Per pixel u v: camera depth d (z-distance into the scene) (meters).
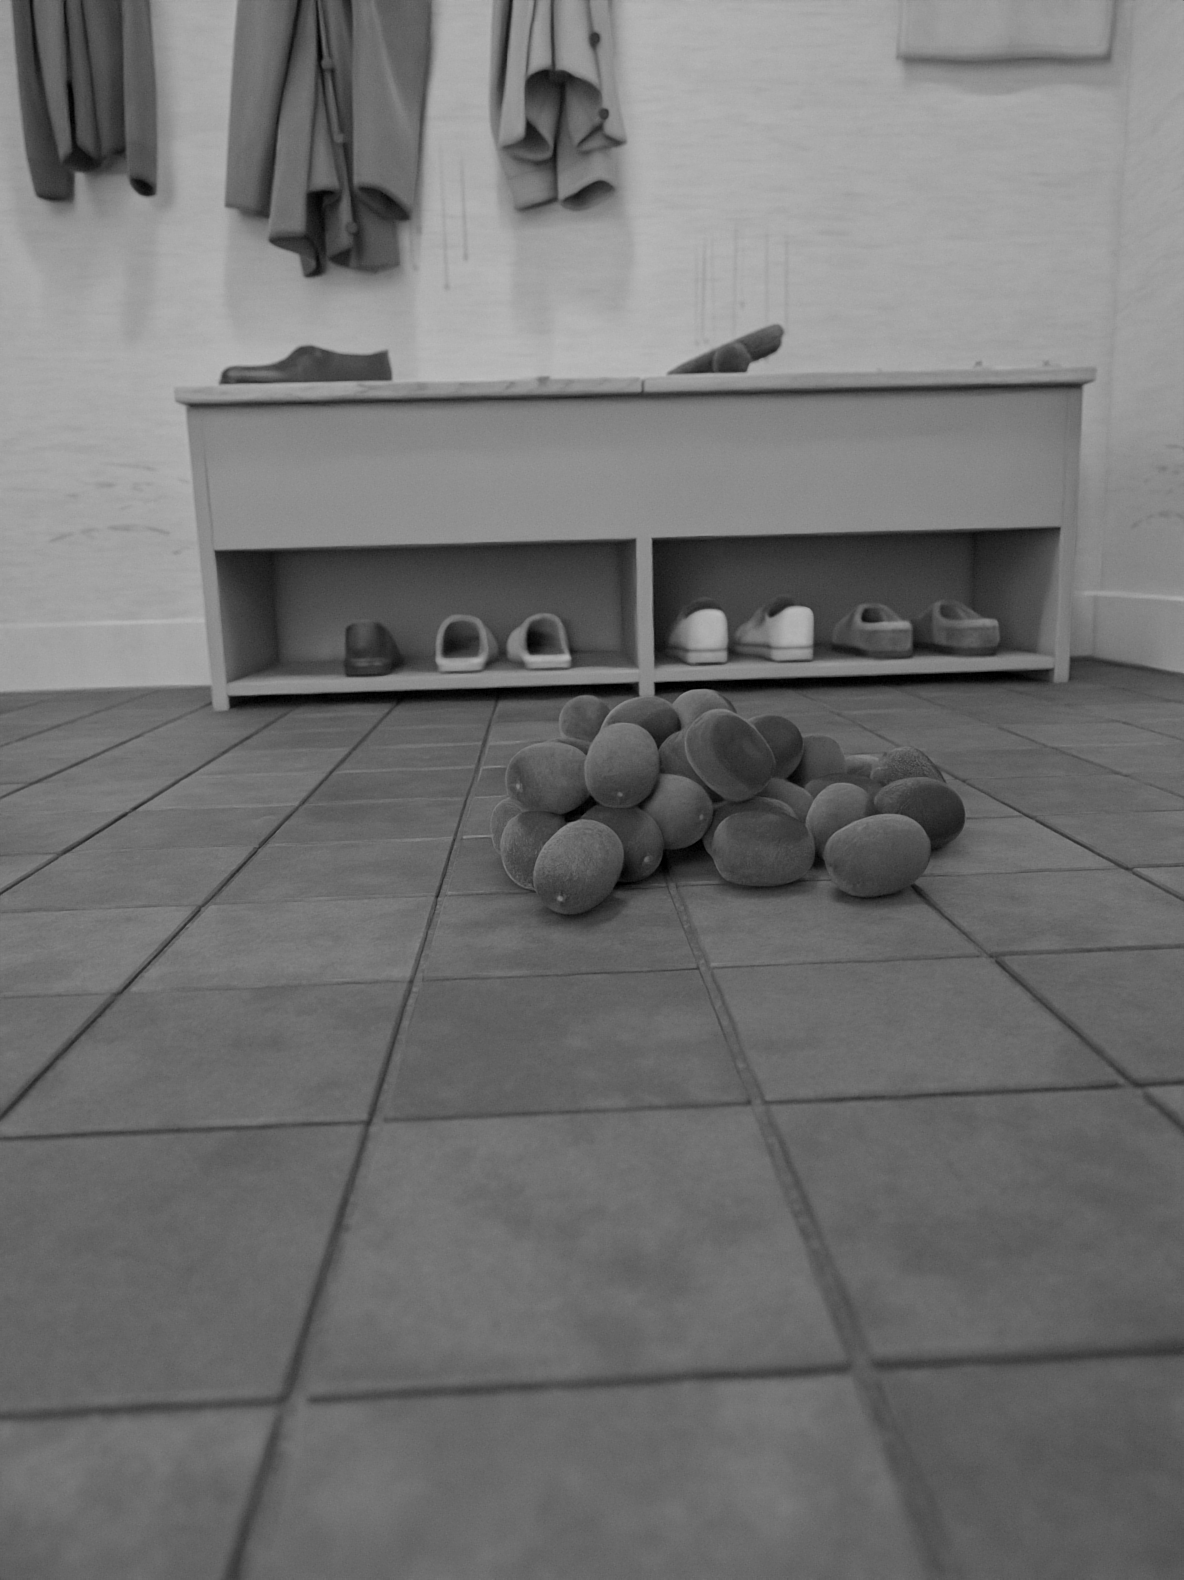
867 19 1.905
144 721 1.627
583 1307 0.334
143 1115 0.458
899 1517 0.259
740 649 1.938
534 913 0.704
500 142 1.803
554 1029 0.531
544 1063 0.496
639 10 1.887
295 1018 0.551
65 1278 0.355
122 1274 0.356
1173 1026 0.514
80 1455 0.284
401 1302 0.338
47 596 2.026
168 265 1.931
